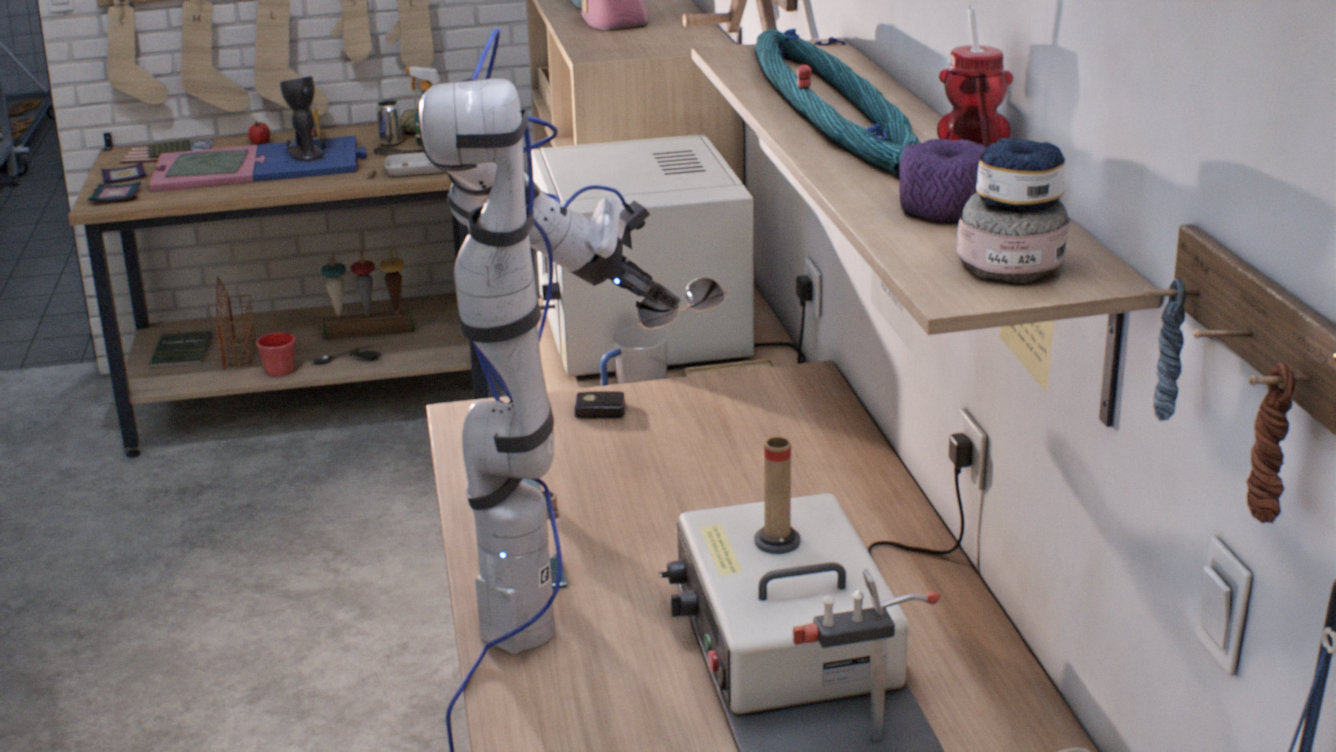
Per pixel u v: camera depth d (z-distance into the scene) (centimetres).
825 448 246.0
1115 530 168.2
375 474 414.1
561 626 202.6
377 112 436.0
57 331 505.1
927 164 169.5
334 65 453.7
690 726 182.8
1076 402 175.8
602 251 204.5
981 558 211.1
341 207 411.4
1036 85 178.3
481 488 190.0
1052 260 154.3
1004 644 196.1
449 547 221.0
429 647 341.0
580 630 201.7
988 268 154.2
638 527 225.3
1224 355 141.6
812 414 256.9
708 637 190.3
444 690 326.4
